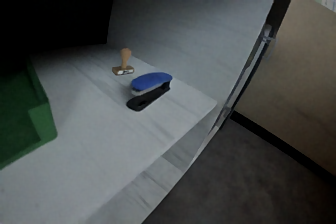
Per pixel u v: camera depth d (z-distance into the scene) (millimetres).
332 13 597
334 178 975
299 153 1148
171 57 438
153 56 472
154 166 606
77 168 135
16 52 188
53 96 207
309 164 1114
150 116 263
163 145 217
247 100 1272
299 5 723
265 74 1101
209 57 376
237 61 342
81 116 201
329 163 985
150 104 294
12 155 89
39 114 112
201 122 472
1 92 141
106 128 203
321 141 991
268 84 1118
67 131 168
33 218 67
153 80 262
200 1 321
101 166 152
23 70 218
